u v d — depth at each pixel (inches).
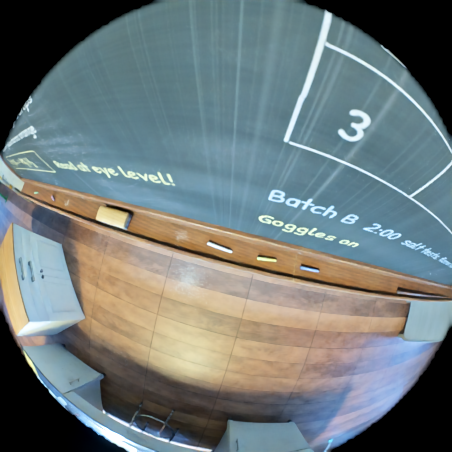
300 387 49.22
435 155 4.02
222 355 52.82
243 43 3.90
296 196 12.43
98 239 60.82
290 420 44.17
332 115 5.73
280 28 2.98
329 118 5.93
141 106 7.44
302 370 51.08
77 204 25.69
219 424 44.81
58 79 4.16
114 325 53.80
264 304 56.95
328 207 12.43
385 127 4.90
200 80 5.77
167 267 59.21
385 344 51.43
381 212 10.43
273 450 24.16
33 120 6.99
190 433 42.61
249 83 5.55
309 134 7.15
